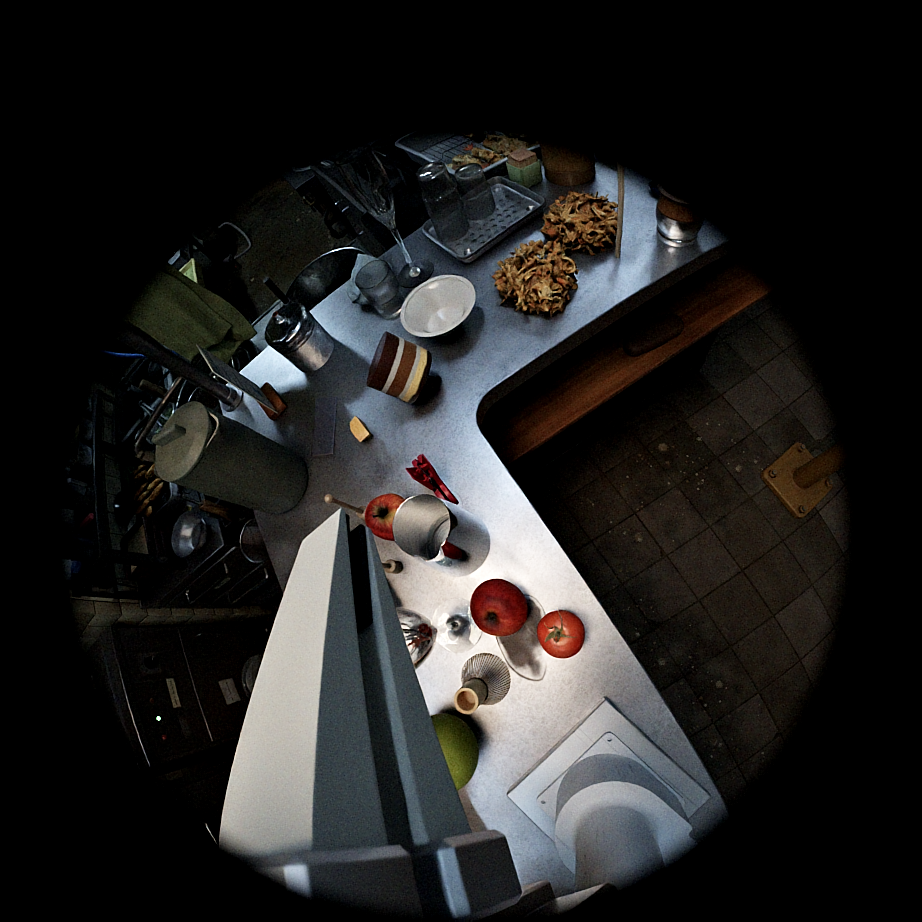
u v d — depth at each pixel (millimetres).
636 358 801
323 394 638
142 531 1087
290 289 1059
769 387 1256
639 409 1359
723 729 1099
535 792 401
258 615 1668
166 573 1150
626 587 1293
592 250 535
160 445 423
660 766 367
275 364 697
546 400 847
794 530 1147
